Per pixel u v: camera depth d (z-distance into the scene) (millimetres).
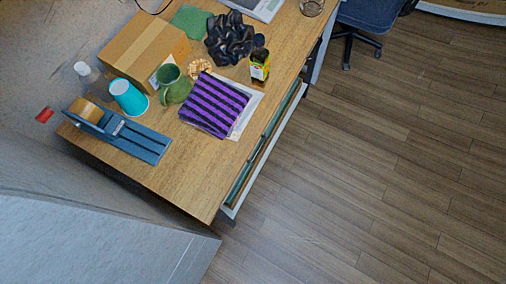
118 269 548
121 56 932
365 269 1506
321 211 1621
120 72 932
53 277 391
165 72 916
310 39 1020
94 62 990
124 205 601
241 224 1623
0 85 787
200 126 893
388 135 1758
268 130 1481
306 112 1848
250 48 1006
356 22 1538
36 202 305
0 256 307
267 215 1631
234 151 886
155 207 1007
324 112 1840
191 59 1022
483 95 1814
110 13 962
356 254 1533
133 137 905
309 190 1667
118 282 576
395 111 1812
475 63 1895
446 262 1503
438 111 1794
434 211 1588
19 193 297
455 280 1477
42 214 320
